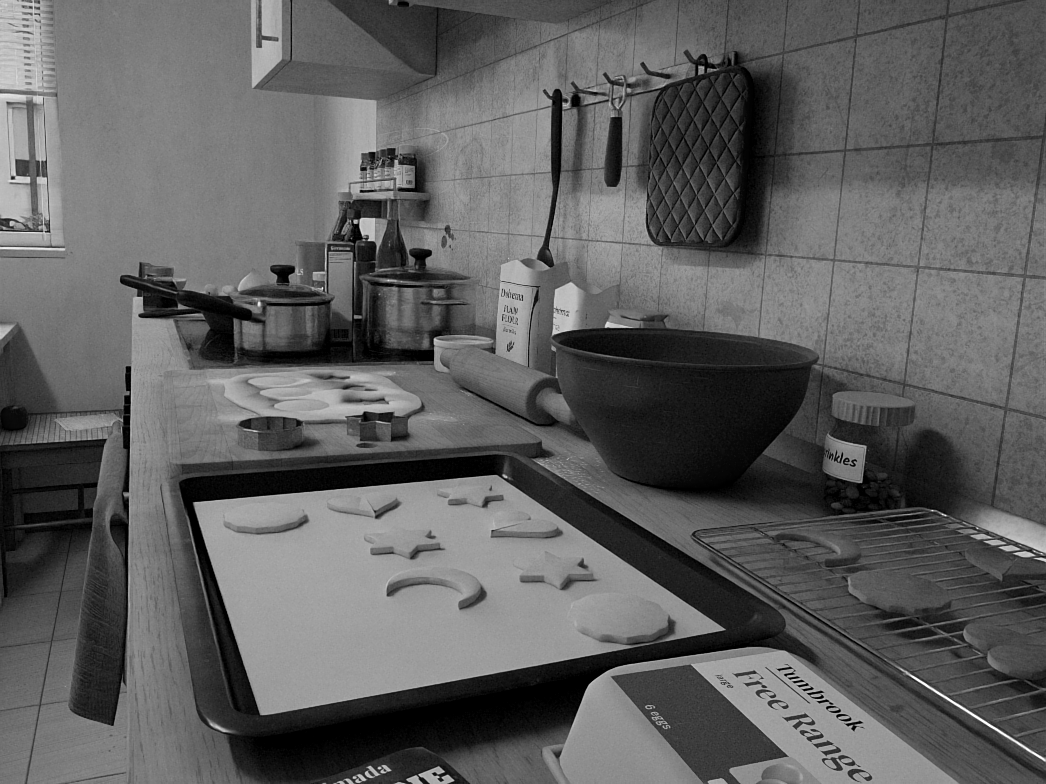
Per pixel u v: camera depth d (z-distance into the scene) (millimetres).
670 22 1062
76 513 3107
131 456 802
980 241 682
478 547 599
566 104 1309
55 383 3015
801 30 855
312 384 1065
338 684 416
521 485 748
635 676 308
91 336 3033
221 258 3156
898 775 256
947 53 702
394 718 389
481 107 1643
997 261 669
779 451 893
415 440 840
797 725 281
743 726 279
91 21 2856
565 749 312
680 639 443
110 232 2997
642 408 716
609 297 1112
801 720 284
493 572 558
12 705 2005
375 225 2394
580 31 1274
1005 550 654
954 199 702
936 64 712
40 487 2904
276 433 780
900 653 485
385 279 1401
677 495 757
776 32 888
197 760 364
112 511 1205
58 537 3033
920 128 730
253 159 3136
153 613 494
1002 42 657
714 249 999
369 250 1976
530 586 539
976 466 693
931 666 434
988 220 675
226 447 786
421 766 329
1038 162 634
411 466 747
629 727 280
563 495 686
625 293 1184
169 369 1238
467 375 1129
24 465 2532
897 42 748
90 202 2955
